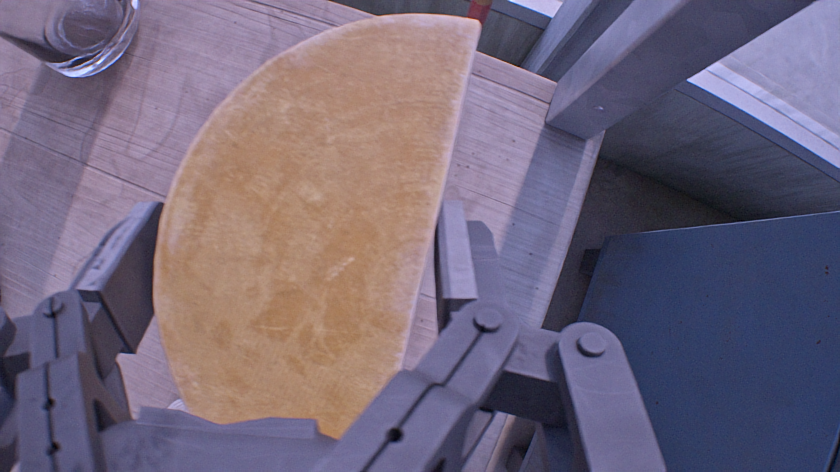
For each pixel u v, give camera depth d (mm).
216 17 277
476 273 104
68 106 269
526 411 89
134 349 104
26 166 266
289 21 279
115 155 269
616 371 77
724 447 446
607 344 82
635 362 707
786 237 468
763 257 499
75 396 64
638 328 737
